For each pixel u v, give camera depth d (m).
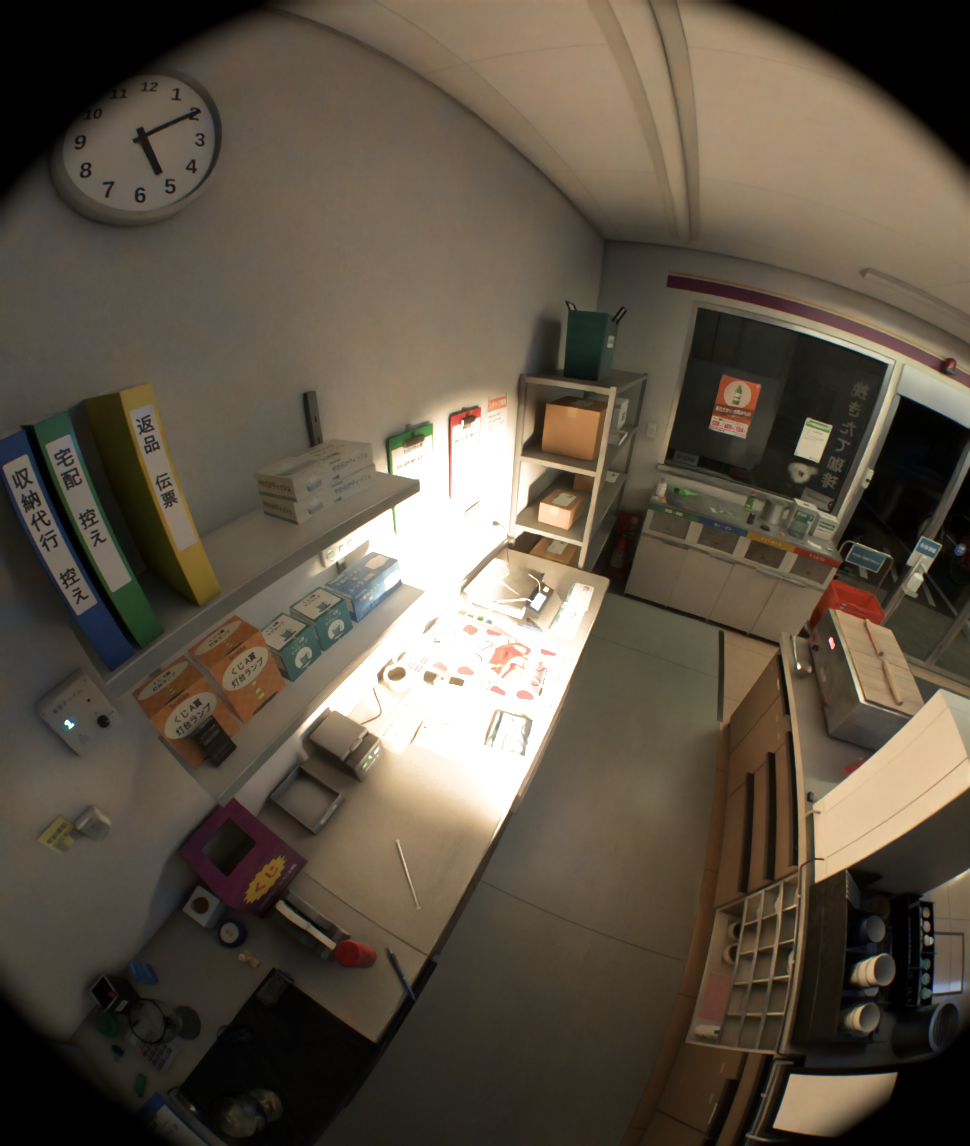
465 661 1.509
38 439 0.220
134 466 0.347
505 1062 0.891
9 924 0.252
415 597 1.019
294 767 1.075
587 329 1.589
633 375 2.327
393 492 0.780
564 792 1.846
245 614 0.786
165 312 0.417
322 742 1.057
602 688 2.407
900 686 1.095
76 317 0.296
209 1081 0.358
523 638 1.630
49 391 0.307
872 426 1.980
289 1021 0.544
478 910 1.383
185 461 0.558
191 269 0.417
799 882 0.815
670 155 0.781
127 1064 0.292
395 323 0.895
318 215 0.560
